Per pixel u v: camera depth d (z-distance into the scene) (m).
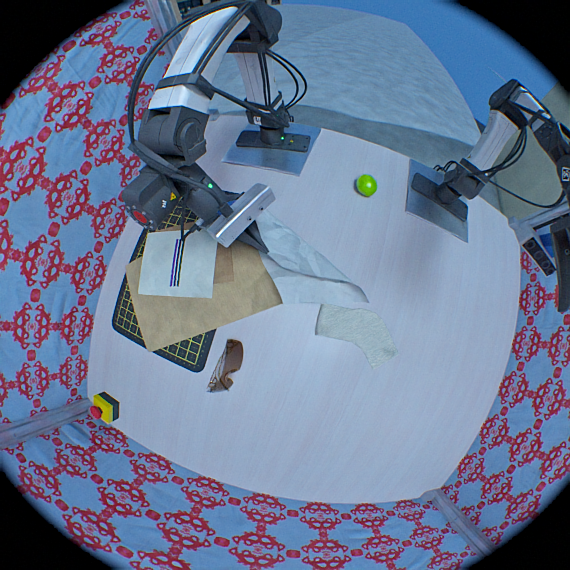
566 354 0.183
